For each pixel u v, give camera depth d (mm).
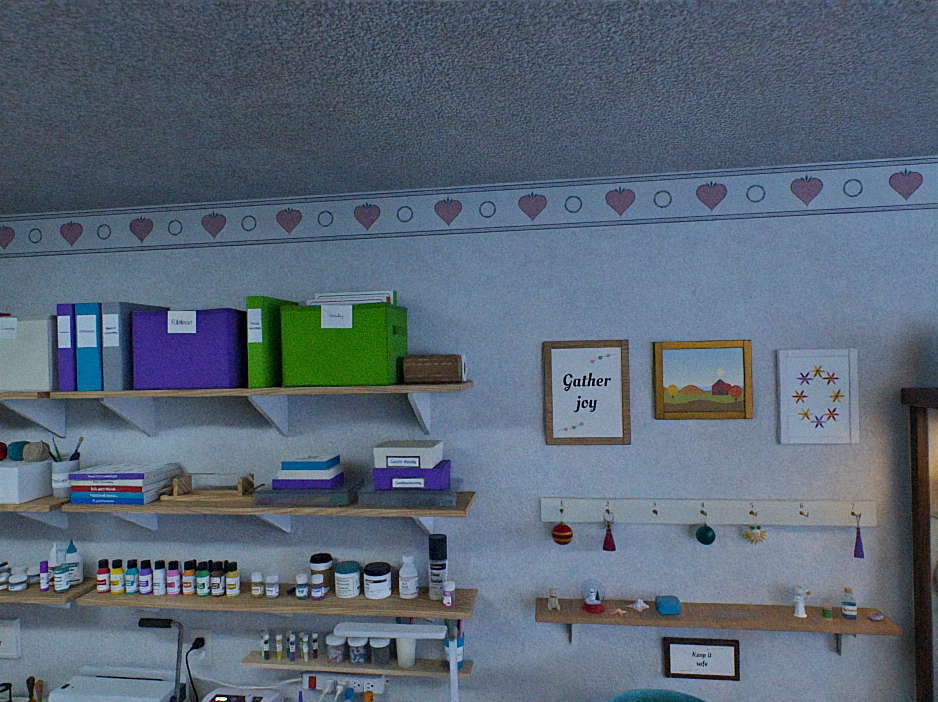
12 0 839
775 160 1637
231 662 1919
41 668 2014
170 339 1679
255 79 1092
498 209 1790
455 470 1815
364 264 1850
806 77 1139
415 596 1746
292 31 936
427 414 1780
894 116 1343
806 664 1680
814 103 1261
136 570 1841
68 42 951
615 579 1751
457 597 1745
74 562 1919
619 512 1732
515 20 920
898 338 1642
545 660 1781
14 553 2025
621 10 900
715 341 1690
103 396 1700
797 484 1680
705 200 1708
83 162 1516
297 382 1626
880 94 1224
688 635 1724
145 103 1181
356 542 1859
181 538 1940
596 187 1750
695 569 1720
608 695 1756
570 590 1769
